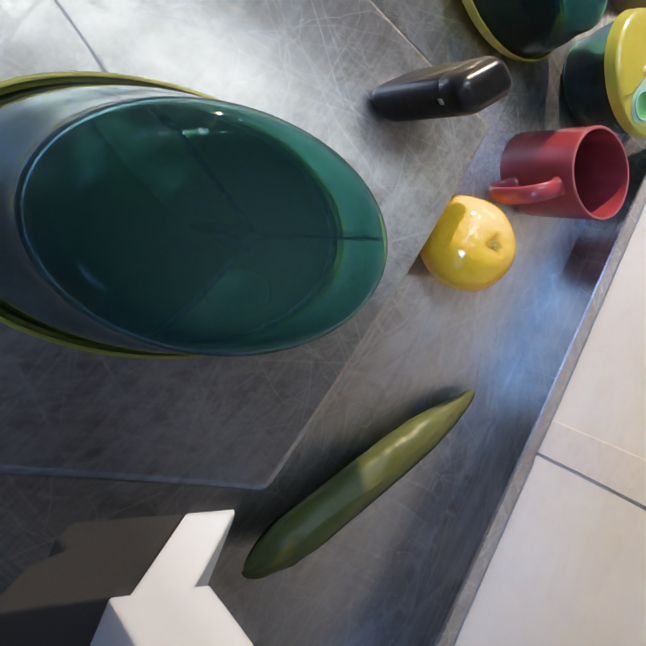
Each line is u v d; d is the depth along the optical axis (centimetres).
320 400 29.0
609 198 47.6
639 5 54.7
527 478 48.2
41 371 21.8
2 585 28.6
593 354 51.1
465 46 42.3
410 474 43.7
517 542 45.6
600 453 45.0
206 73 23.9
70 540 7.1
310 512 34.9
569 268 54.4
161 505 32.0
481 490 46.3
